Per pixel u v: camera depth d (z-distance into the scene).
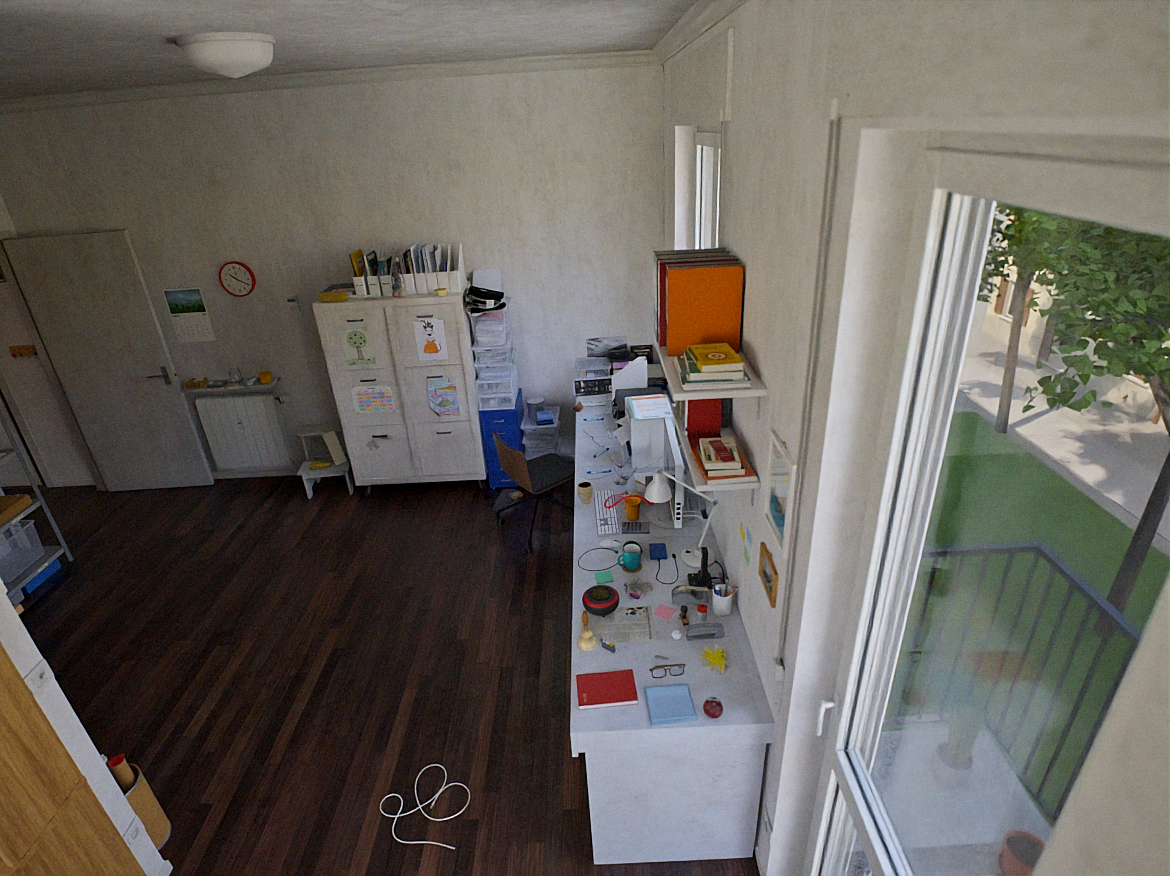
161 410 5.159
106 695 3.407
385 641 3.692
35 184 4.506
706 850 2.476
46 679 2.028
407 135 4.410
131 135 4.378
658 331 2.468
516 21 2.748
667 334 2.350
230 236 4.693
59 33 2.231
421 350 4.603
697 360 2.115
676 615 2.657
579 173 4.534
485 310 4.494
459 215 4.651
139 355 4.949
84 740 2.173
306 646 3.683
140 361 4.970
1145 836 0.647
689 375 2.098
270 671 3.520
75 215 4.607
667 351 2.378
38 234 4.661
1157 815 0.631
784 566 1.963
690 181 3.901
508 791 2.812
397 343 4.571
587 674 2.370
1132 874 0.664
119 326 4.841
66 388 5.038
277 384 5.217
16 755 1.845
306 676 3.476
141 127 4.356
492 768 2.919
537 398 5.095
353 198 4.589
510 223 4.680
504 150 4.461
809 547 1.716
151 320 4.833
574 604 2.751
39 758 1.923
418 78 4.245
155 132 4.372
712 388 2.072
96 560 4.557
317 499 5.186
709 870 2.465
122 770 2.495
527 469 4.123
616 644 2.527
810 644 1.855
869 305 1.413
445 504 5.018
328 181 4.535
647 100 4.331
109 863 2.167
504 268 4.825
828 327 1.496
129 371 5.002
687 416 2.514
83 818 2.072
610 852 2.474
